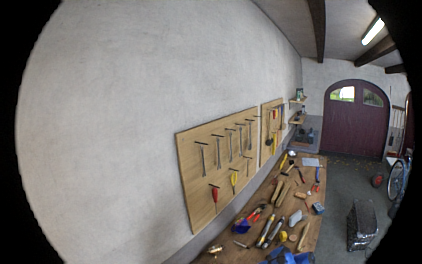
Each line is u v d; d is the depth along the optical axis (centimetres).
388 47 79.5
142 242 53.6
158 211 61.1
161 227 62.6
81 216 33.3
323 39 156.0
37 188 20.5
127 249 46.9
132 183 50.9
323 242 145.1
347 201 204.7
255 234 103.9
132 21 41.6
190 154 71.6
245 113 111.5
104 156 42.0
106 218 41.4
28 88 17.3
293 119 264.1
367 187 215.2
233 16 90.7
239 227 112.8
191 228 78.7
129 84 46.7
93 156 38.8
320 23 108.6
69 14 21.6
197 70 71.6
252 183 146.3
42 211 20.1
